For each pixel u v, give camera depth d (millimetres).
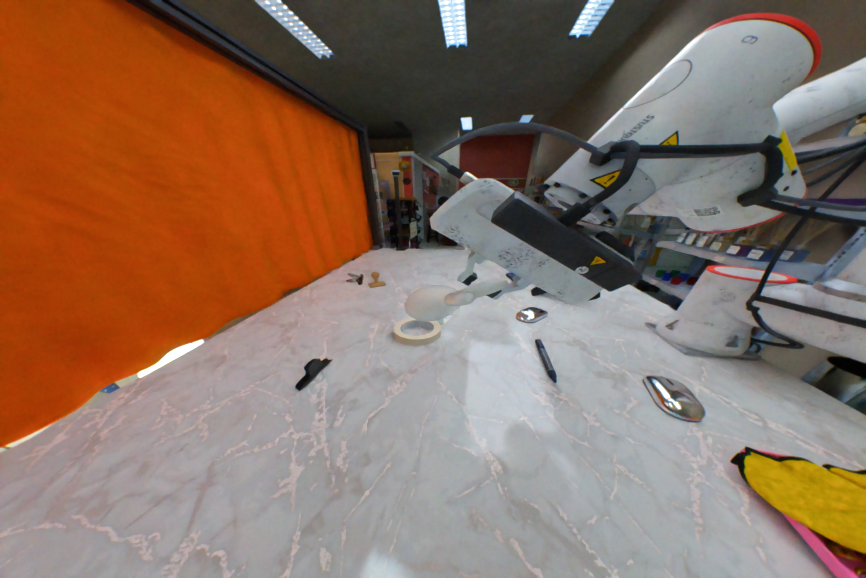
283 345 562
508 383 448
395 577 220
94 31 388
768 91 150
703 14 1953
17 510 267
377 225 1513
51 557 232
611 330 625
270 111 725
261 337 594
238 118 635
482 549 237
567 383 448
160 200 496
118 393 425
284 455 323
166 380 455
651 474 301
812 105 278
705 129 161
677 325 555
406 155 4281
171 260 516
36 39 342
